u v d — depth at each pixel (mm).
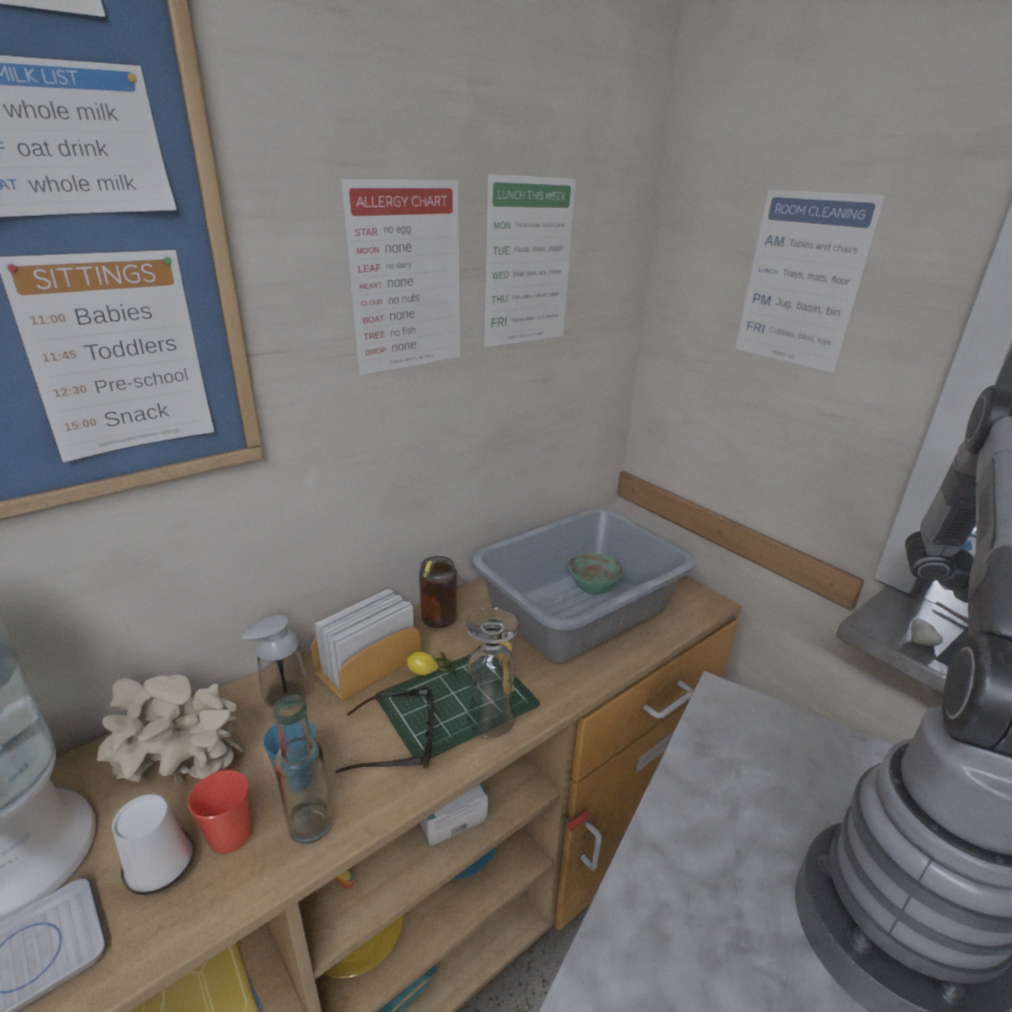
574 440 1484
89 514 886
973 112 909
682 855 755
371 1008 1072
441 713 1068
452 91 980
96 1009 683
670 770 864
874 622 1078
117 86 719
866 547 1205
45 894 780
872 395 1122
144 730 870
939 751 545
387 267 1023
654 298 1428
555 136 1130
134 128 743
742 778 855
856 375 1134
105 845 848
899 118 980
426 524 1292
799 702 1422
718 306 1309
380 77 906
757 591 1428
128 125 738
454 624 1285
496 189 1094
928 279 1008
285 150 865
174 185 791
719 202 1246
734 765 874
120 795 916
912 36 940
